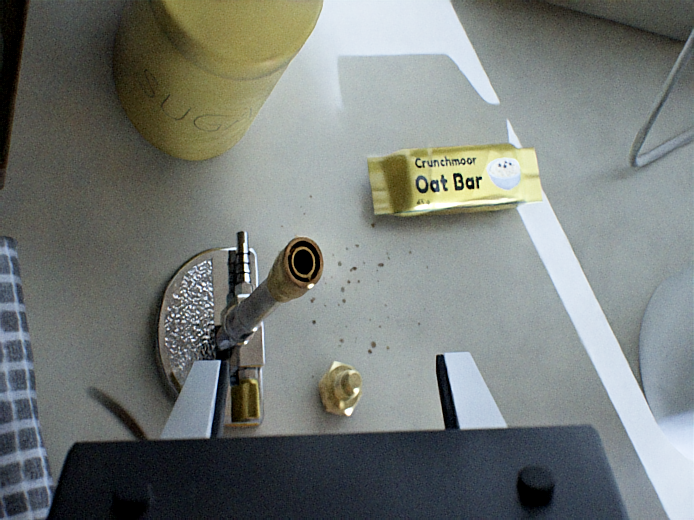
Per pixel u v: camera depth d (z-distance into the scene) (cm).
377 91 68.0
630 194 73.9
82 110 60.5
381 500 16.8
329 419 62.4
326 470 17.4
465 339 66.8
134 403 58.3
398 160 65.7
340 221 65.2
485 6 72.5
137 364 58.8
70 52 60.9
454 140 69.4
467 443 18.0
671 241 74.5
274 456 17.8
